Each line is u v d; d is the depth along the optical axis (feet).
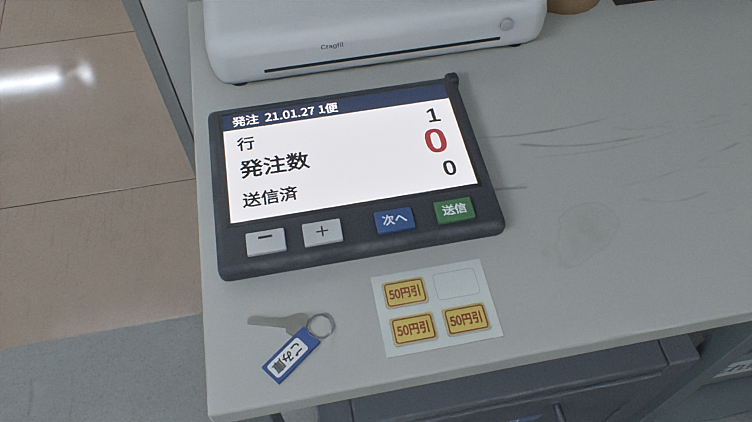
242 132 2.065
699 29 2.424
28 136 5.741
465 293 1.833
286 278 1.865
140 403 4.450
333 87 2.271
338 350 1.747
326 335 1.760
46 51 6.322
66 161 5.589
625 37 2.402
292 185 1.952
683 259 1.894
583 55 2.352
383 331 1.772
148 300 4.872
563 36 2.406
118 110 5.903
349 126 2.076
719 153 2.106
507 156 2.102
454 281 1.854
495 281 1.858
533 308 1.812
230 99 2.242
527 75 2.299
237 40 2.067
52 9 6.655
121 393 4.488
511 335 1.768
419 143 2.038
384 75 2.301
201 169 2.079
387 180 1.960
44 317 4.801
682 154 2.104
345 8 2.129
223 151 2.024
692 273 1.869
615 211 1.986
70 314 4.813
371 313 1.805
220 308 1.815
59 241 5.154
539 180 2.050
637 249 1.913
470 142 2.043
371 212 1.901
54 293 4.907
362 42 2.140
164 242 5.146
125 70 6.178
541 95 2.247
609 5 2.499
